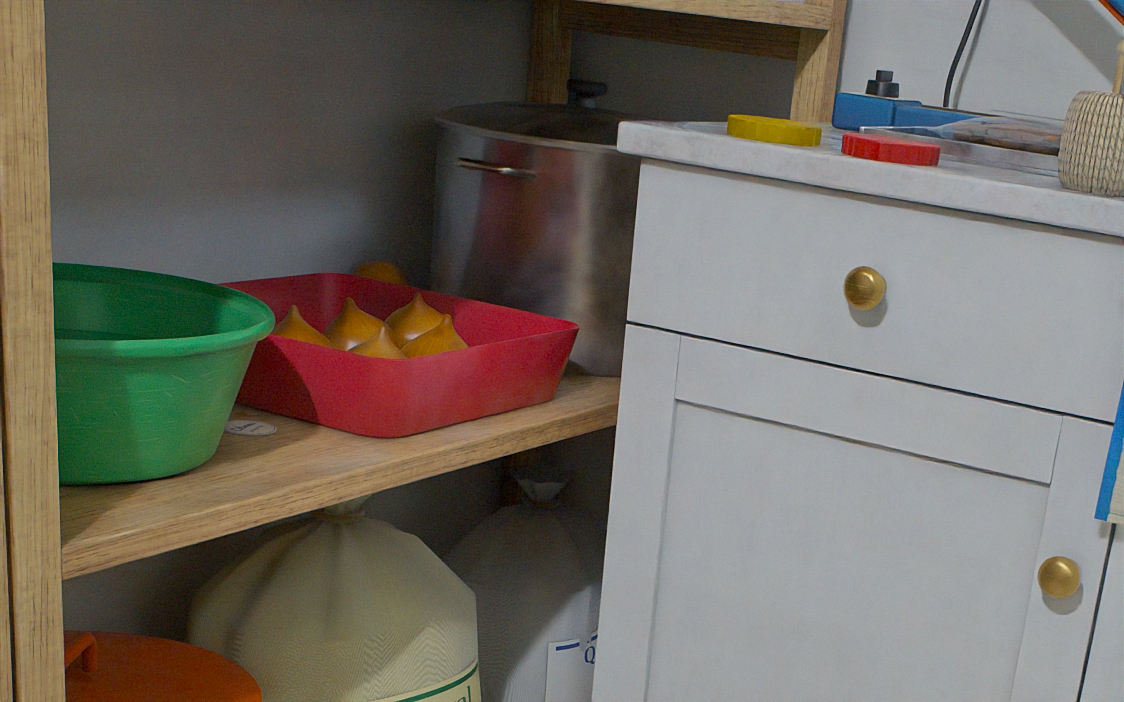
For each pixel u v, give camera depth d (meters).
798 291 1.419
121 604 1.650
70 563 1.077
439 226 1.748
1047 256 1.319
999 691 1.448
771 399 1.458
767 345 1.445
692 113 1.994
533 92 2.006
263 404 1.438
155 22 1.500
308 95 1.693
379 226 1.842
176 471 1.231
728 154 1.397
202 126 1.581
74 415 1.148
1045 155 1.428
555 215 1.665
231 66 1.593
